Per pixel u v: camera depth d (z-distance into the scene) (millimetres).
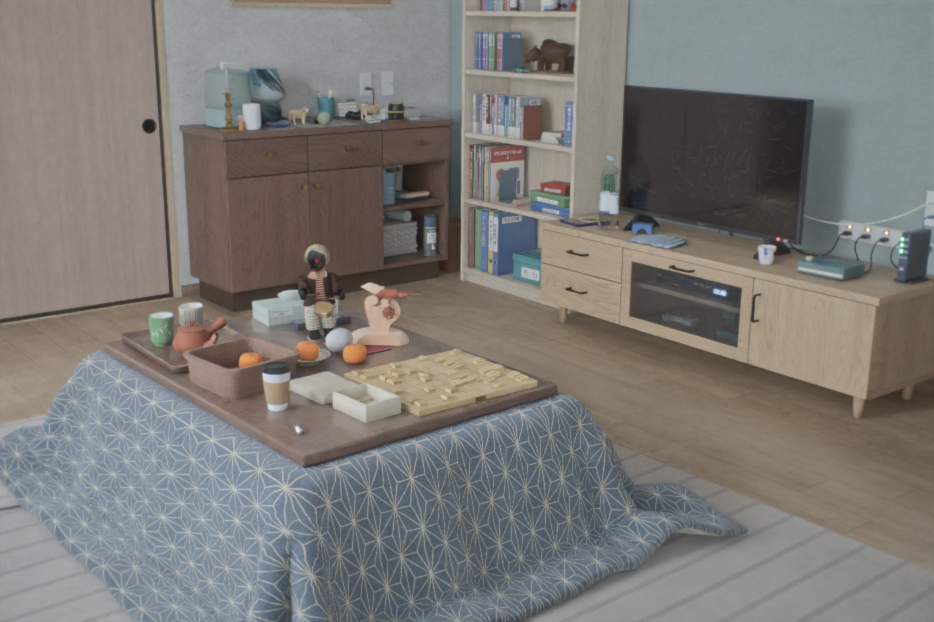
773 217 4056
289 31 5250
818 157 4176
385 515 2365
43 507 2882
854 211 4091
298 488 2266
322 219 5059
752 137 4075
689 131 4305
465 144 5387
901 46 3846
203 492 2477
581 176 4834
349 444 2386
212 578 2395
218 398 2648
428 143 5337
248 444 2446
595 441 2741
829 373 3705
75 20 4649
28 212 4697
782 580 2638
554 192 5029
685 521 2720
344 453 2380
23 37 4536
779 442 3498
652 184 4500
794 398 3901
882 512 3012
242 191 4781
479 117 5369
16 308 4751
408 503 2393
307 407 2594
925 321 3741
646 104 4459
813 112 4163
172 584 2505
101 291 4968
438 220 5564
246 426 2488
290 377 2749
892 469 3298
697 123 4268
